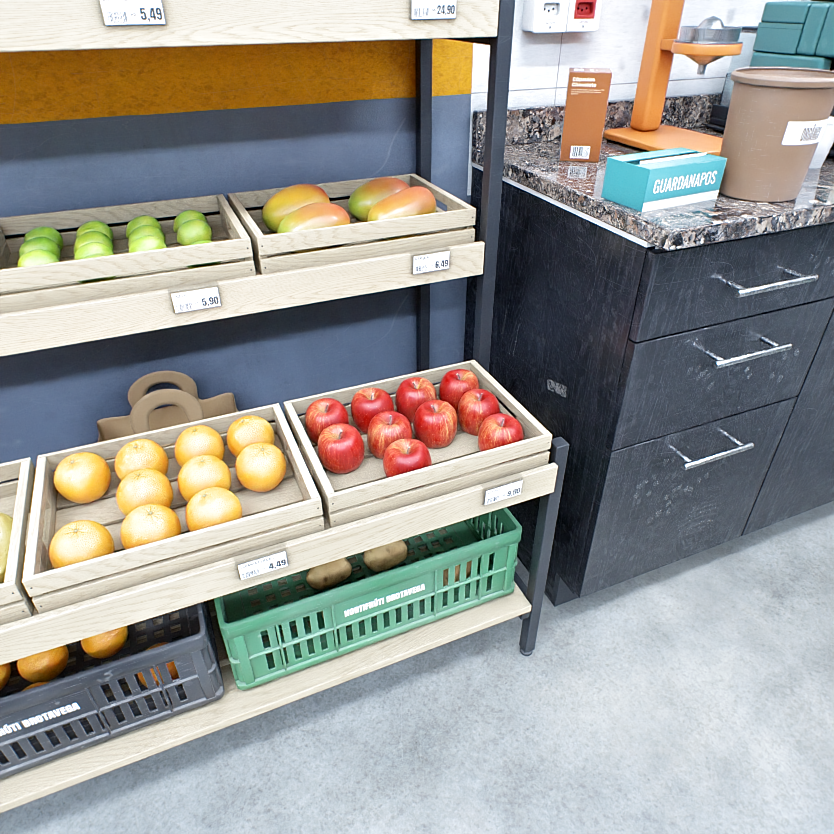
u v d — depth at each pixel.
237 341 1.320
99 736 0.989
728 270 0.974
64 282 0.864
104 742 1.005
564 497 1.279
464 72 1.216
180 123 1.070
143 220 1.052
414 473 0.917
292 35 0.796
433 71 1.192
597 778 1.121
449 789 1.106
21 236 1.064
